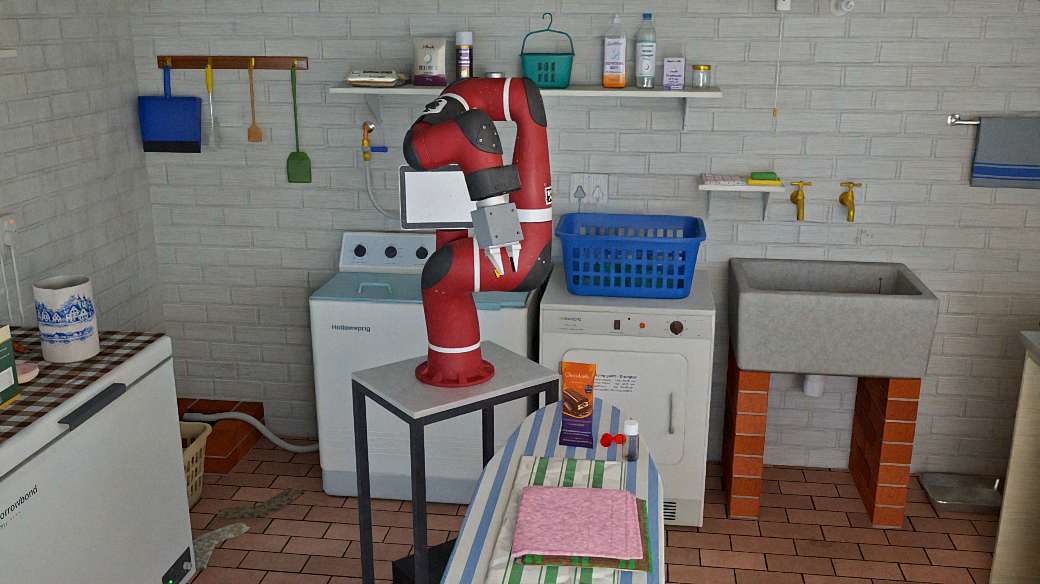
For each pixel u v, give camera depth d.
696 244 3.258
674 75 3.437
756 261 3.688
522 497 1.865
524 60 3.459
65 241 3.437
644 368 3.290
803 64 3.517
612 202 3.758
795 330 3.298
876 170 3.589
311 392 4.174
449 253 2.326
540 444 2.146
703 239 3.246
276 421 4.239
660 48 3.568
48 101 3.310
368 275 3.750
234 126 3.877
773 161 3.630
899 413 3.365
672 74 3.438
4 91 3.083
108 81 3.670
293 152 3.832
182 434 3.734
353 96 3.776
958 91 3.472
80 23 3.477
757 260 3.699
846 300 3.241
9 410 2.373
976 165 3.440
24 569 2.260
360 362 3.517
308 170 3.888
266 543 3.397
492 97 2.276
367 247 3.818
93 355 2.717
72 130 3.454
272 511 3.599
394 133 3.797
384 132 3.801
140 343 2.846
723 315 3.828
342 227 3.938
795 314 3.279
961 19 3.402
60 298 2.618
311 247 3.982
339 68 3.752
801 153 3.608
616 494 1.872
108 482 2.606
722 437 3.977
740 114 3.597
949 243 3.629
